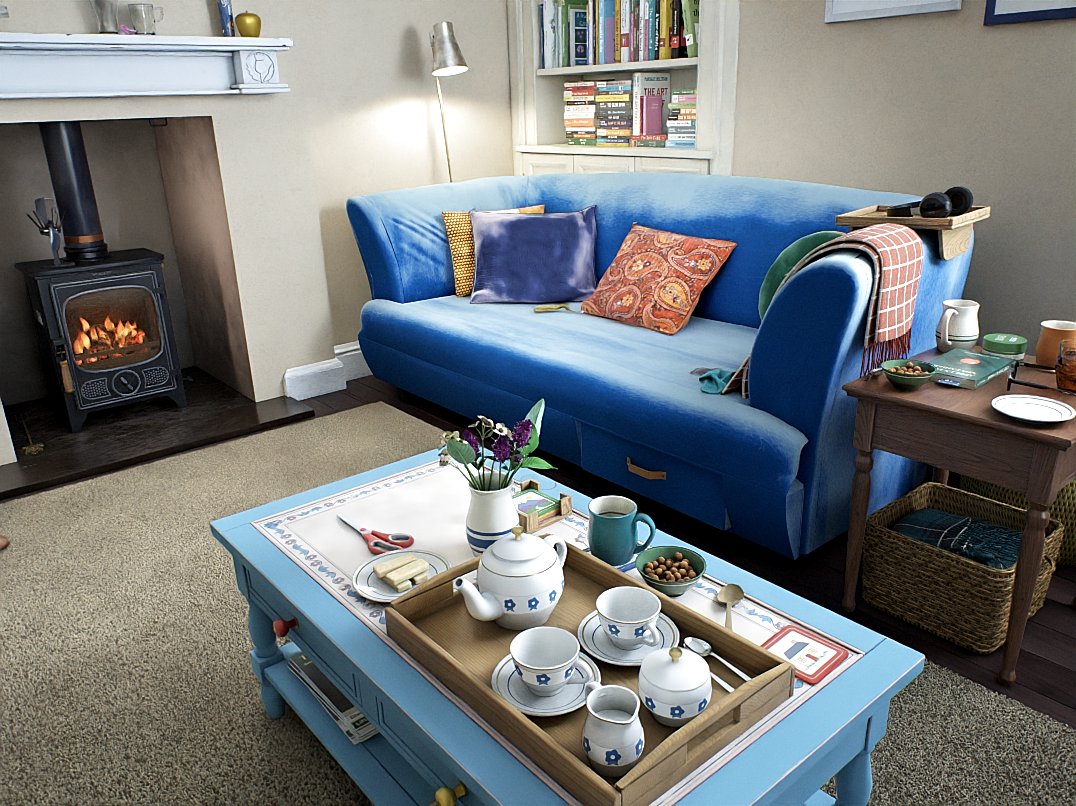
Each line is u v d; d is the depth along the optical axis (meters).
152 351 3.396
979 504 2.102
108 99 2.934
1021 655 1.864
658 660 1.041
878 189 2.809
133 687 1.833
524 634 1.118
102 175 3.636
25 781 1.584
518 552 1.209
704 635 1.185
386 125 3.730
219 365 3.813
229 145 3.233
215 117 3.175
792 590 2.136
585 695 1.016
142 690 1.822
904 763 1.557
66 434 3.261
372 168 3.737
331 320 3.788
